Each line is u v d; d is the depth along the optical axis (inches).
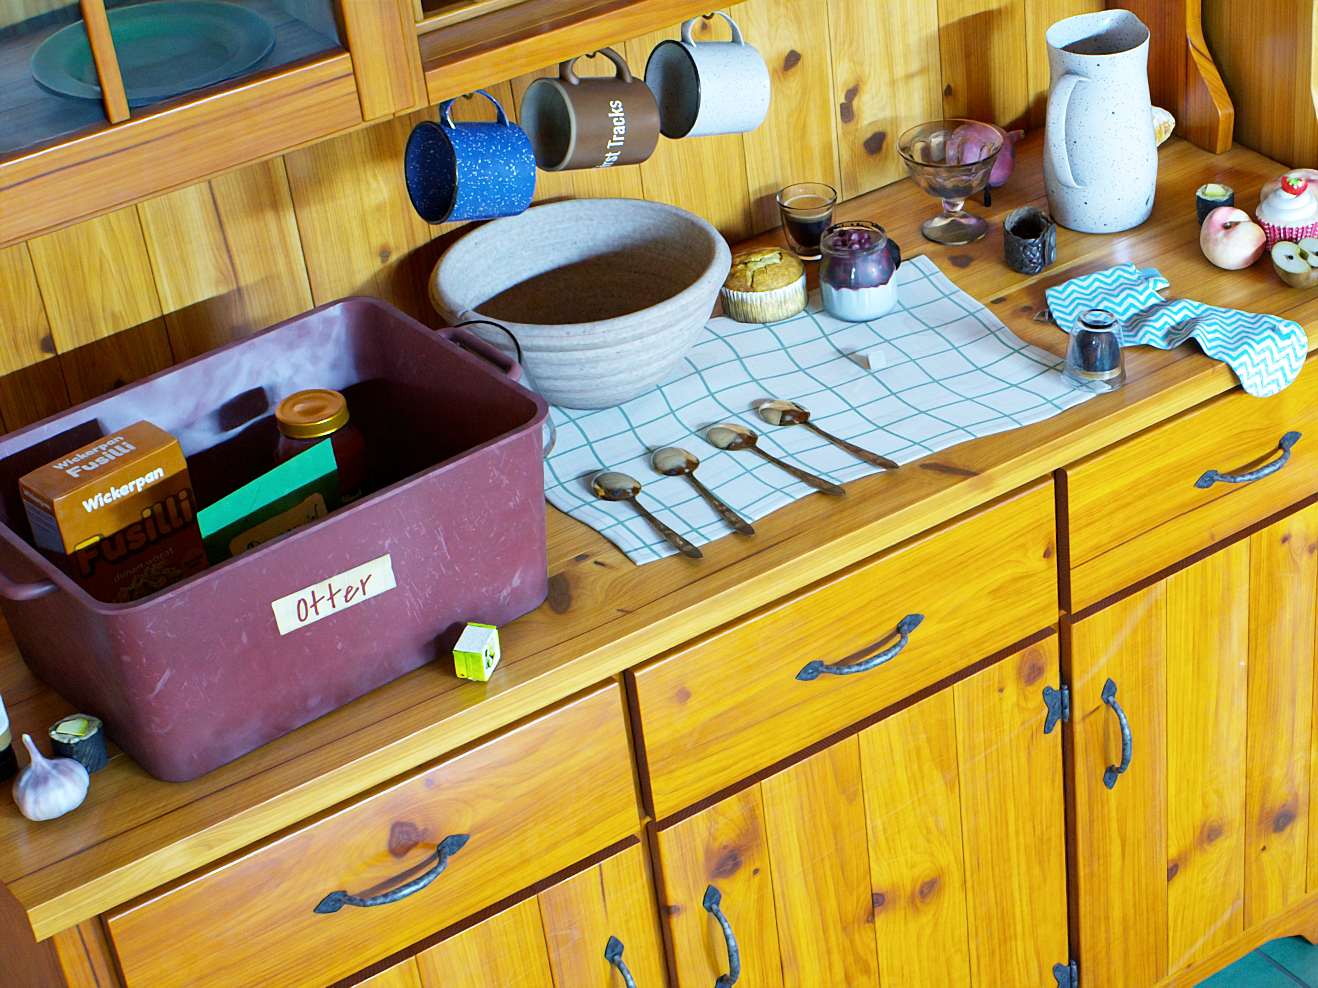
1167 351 107.22
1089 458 105.05
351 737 88.78
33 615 88.00
